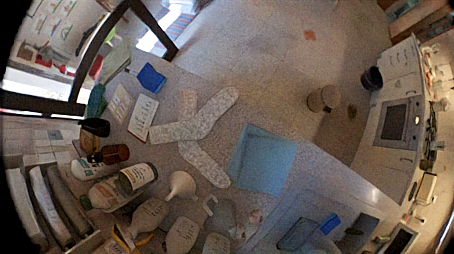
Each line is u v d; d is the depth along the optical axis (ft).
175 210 1.239
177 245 0.804
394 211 1.211
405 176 1.538
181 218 1.175
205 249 0.937
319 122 4.236
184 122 1.228
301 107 4.253
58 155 0.683
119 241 0.476
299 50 4.331
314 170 1.260
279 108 4.249
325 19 4.414
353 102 4.269
